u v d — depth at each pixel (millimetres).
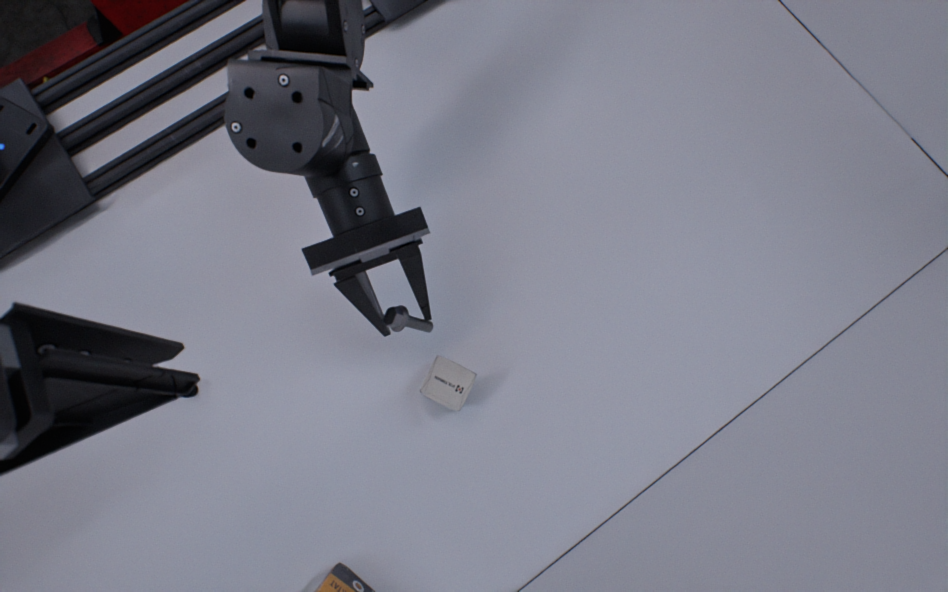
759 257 509
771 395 471
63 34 1339
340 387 481
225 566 449
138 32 533
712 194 522
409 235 345
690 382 484
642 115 540
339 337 490
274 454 468
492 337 491
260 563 450
